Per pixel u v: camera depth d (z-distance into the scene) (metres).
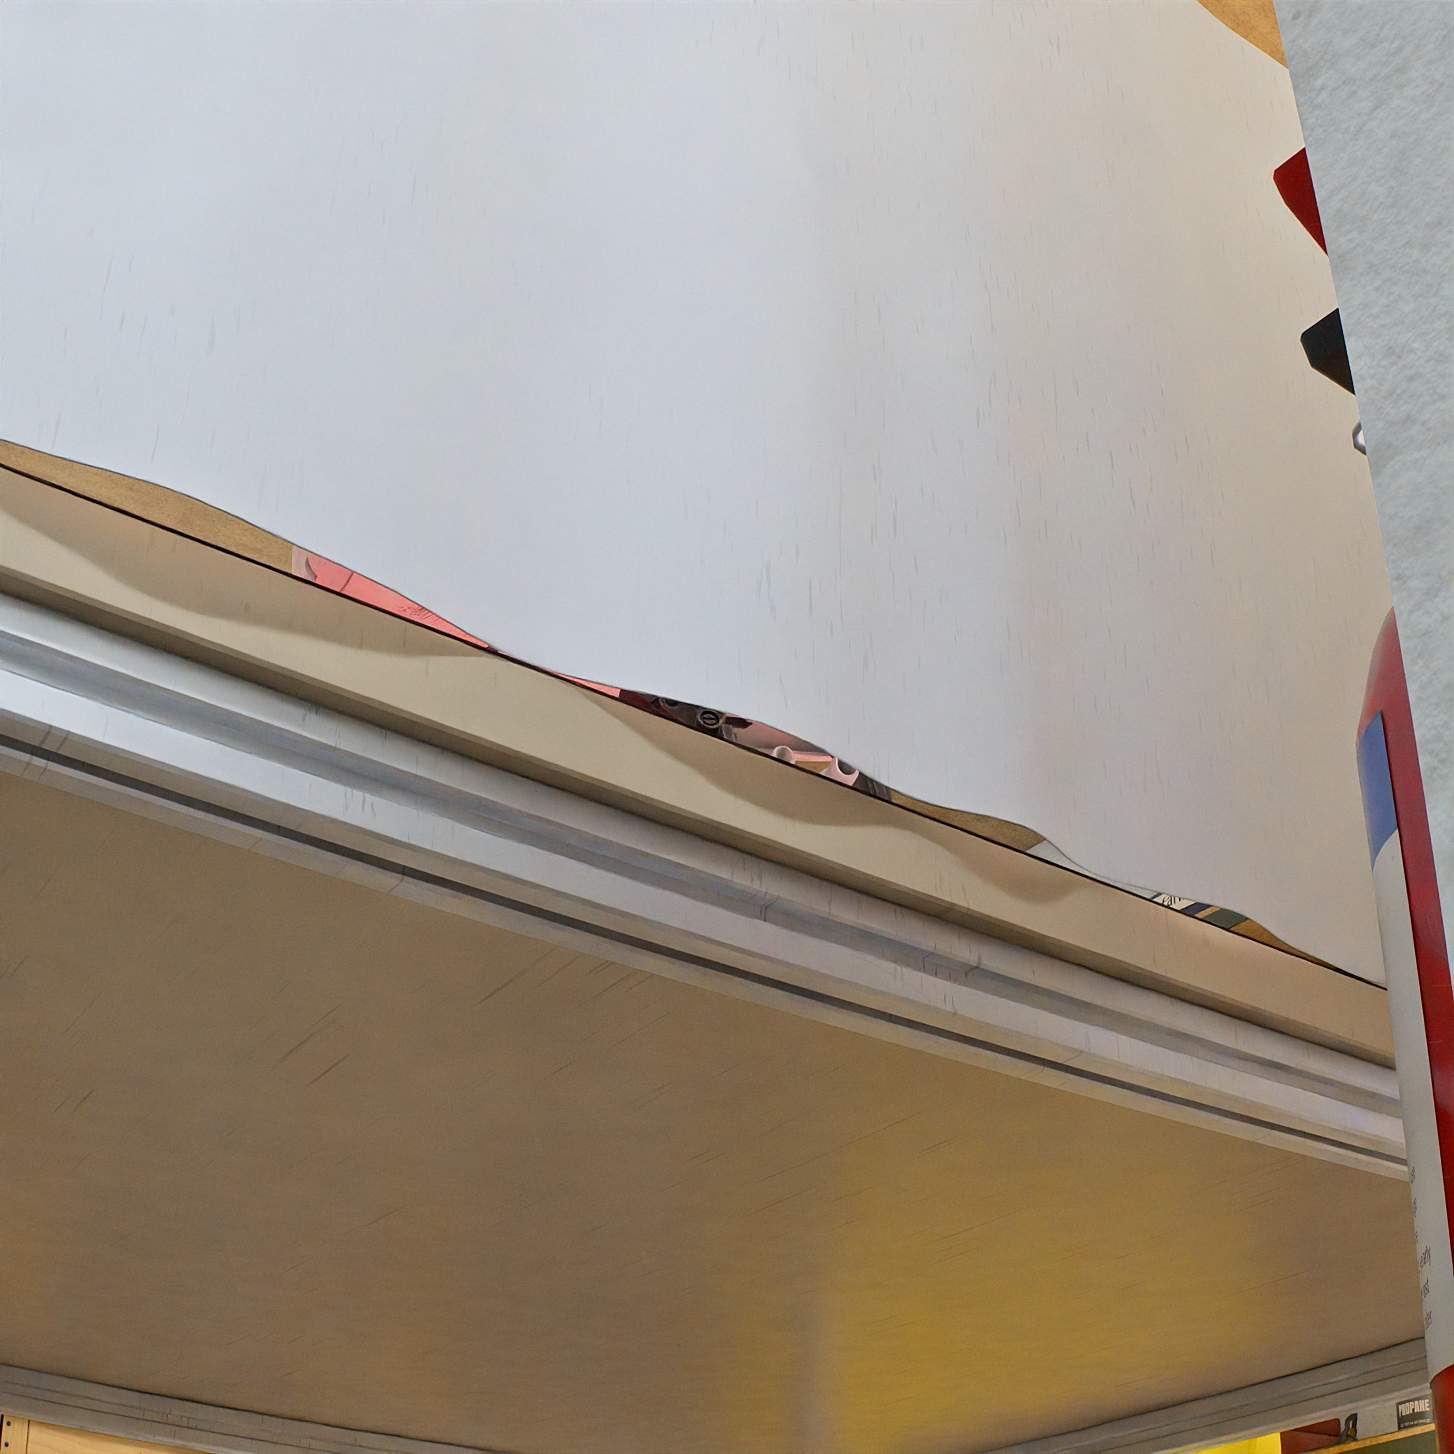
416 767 0.636
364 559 0.624
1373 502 1.069
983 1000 0.759
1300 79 0.444
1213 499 0.954
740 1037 0.874
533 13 0.782
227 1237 1.199
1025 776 0.782
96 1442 2.813
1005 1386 1.585
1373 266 0.410
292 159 0.659
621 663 0.685
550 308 0.732
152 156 0.626
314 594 0.623
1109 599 0.879
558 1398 1.634
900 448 0.822
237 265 0.627
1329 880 0.916
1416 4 0.416
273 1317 1.394
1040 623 0.830
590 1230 1.158
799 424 0.773
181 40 0.651
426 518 0.650
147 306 0.601
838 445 0.787
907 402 0.837
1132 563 0.898
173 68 0.645
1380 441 0.396
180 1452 2.895
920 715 0.769
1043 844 4.787
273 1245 1.211
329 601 0.626
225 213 0.631
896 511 0.805
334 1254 1.225
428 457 0.659
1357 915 0.923
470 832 0.640
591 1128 0.989
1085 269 0.970
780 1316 1.351
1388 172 0.412
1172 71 1.111
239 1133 1.011
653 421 0.735
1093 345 0.948
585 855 0.676
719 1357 1.474
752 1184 1.071
